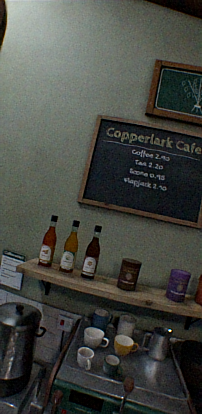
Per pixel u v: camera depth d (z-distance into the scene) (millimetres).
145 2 1141
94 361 713
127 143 1098
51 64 1192
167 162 1068
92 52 1164
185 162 1057
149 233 1072
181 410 567
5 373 833
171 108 1070
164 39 1114
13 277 1138
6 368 833
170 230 1060
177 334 1026
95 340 772
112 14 1162
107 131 1114
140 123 1085
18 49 1228
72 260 963
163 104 1076
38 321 922
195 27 1095
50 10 1216
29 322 888
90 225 1111
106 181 1101
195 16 1093
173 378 691
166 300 877
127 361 748
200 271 1030
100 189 1103
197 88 1058
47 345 1096
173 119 1068
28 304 1059
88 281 932
